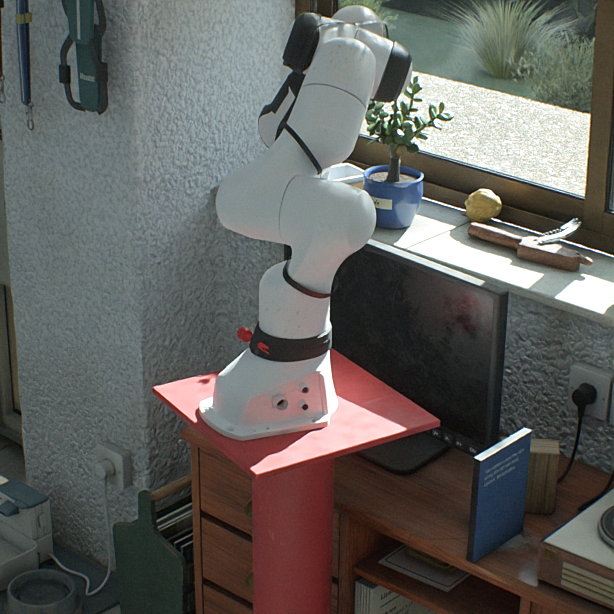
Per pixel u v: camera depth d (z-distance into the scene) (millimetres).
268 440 2435
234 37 3209
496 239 2972
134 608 3304
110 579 3548
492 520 2526
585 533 2458
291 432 2459
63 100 3206
